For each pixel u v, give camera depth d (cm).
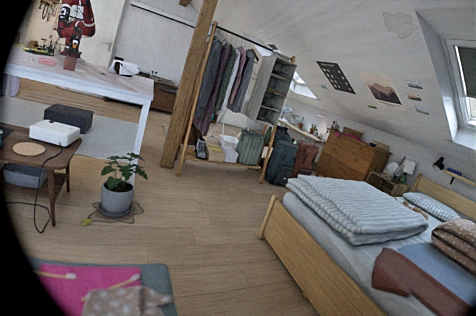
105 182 153.2
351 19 192.5
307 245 139.8
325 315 117.5
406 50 176.5
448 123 210.0
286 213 162.0
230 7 344.5
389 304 95.3
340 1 183.2
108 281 64.2
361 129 369.2
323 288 122.9
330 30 226.6
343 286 112.9
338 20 205.5
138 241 138.1
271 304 125.9
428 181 266.1
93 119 245.0
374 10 166.2
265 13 288.0
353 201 153.8
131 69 229.4
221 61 231.4
